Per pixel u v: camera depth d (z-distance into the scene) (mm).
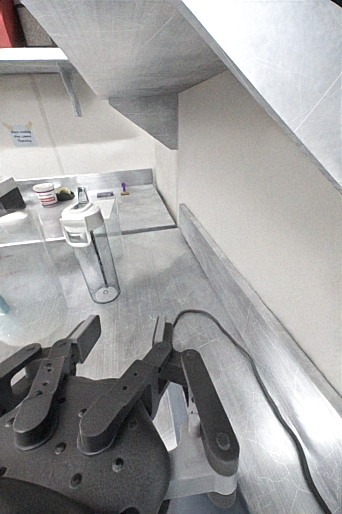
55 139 1169
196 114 535
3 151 1161
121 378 99
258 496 240
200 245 581
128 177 1335
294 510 230
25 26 816
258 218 337
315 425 247
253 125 316
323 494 239
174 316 458
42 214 1022
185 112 618
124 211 998
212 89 430
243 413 304
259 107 298
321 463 248
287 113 56
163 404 318
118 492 64
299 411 271
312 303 254
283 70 51
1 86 1013
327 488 242
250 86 52
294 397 276
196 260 630
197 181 602
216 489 75
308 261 251
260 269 353
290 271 283
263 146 300
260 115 298
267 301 346
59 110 1099
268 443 276
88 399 95
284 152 263
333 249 217
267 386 332
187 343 401
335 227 212
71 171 1278
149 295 516
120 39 197
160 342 134
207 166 513
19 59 788
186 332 422
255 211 343
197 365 113
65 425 84
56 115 1109
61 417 88
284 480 249
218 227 502
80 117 1131
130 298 510
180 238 749
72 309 489
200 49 240
